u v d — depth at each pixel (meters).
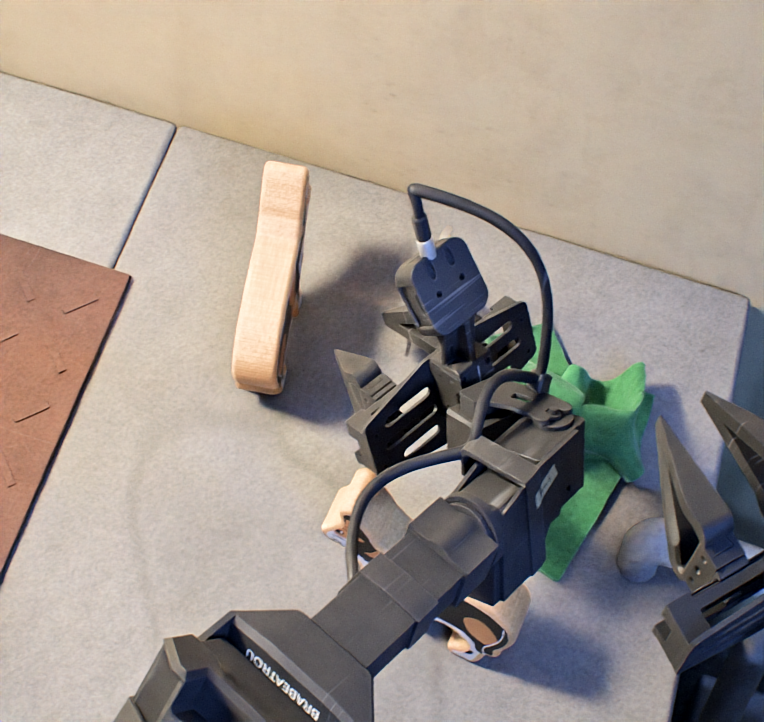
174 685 0.810
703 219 1.368
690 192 1.350
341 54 1.358
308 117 1.426
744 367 1.491
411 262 1.063
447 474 1.294
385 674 1.204
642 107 1.297
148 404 1.312
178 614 1.219
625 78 1.280
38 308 1.347
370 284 1.385
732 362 1.365
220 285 1.376
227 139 1.460
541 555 1.031
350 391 1.182
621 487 1.297
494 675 1.208
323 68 1.376
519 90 1.325
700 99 1.272
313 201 1.428
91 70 1.468
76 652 1.198
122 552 1.243
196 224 1.408
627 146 1.334
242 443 1.298
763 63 1.226
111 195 1.419
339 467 1.292
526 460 1.007
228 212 1.416
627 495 1.293
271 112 1.436
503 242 1.416
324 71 1.379
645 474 1.304
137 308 1.359
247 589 1.233
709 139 1.300
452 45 1.312
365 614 0.906
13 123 1.455
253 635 0.869
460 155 1.403
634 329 1.376
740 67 1.236
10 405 1.297
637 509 1.287
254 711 0.799
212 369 1.333
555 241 1.420
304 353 1.345
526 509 1.003
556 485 1.031
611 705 1.200
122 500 1.266
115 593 1.225
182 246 1.395
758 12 1.192
